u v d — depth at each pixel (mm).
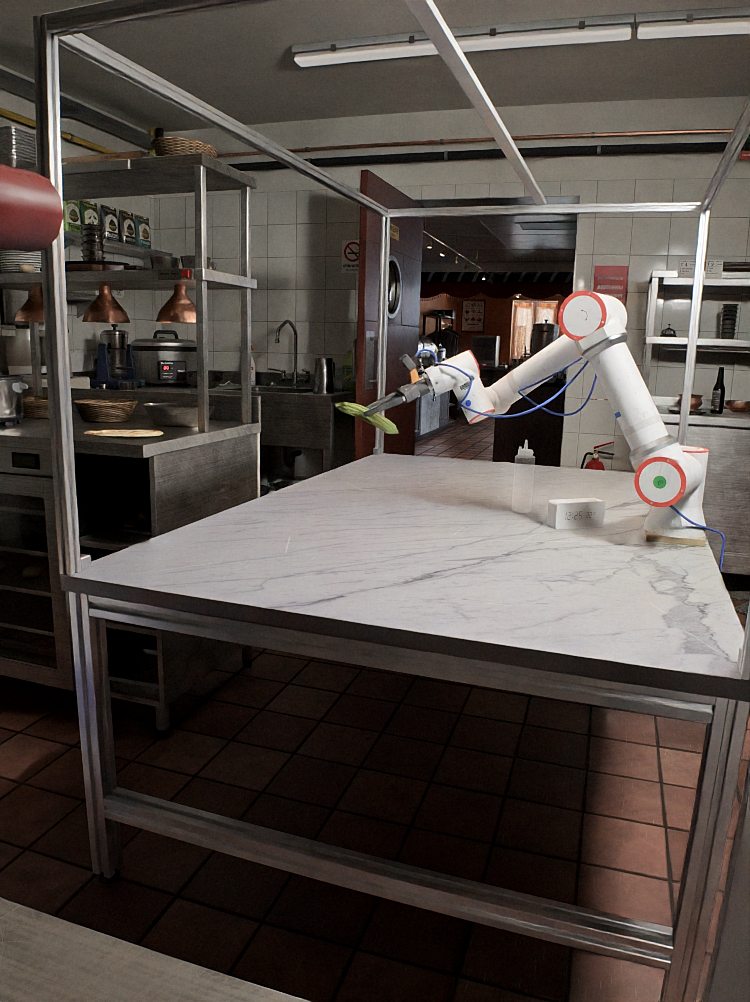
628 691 1088
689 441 3463
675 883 1601
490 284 10117
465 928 1467
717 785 1081
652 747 2181
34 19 1191
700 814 1087
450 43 1292
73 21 1167
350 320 4560
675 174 3840
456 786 1967
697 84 3544
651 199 3900
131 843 1690
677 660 1083
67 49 1267
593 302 1657
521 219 6284
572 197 4047
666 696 1071
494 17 2924
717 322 3920
